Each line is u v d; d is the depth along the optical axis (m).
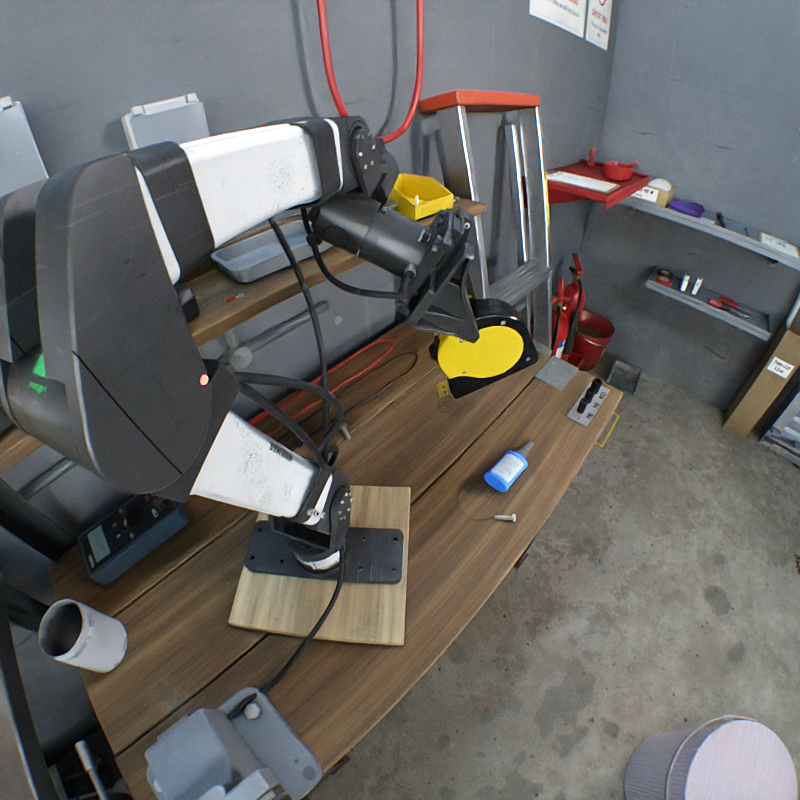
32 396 0.110
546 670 0.914
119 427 0.111
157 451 0.129
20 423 0.124
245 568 0.425
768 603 0.910
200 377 0.147
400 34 0.516
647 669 0.861
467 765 0.740
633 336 1.810
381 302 0.846
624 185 1.018
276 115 0.462
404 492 0.504
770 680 0.728
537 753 0.743
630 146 1.309
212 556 0.451
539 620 1.030
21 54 0.205
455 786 0.700
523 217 0.947
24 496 0.395
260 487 0.244
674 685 0.806
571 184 0.966
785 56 0.688
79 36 0.237
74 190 0.077
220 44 0.350
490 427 0.601
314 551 0.376
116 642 0.336
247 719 0.296
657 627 0.950
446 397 0.657
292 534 0.376
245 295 0.411
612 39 1.053
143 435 0.122
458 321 0.383
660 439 1.514
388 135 0.573
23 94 0.229
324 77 0.477
